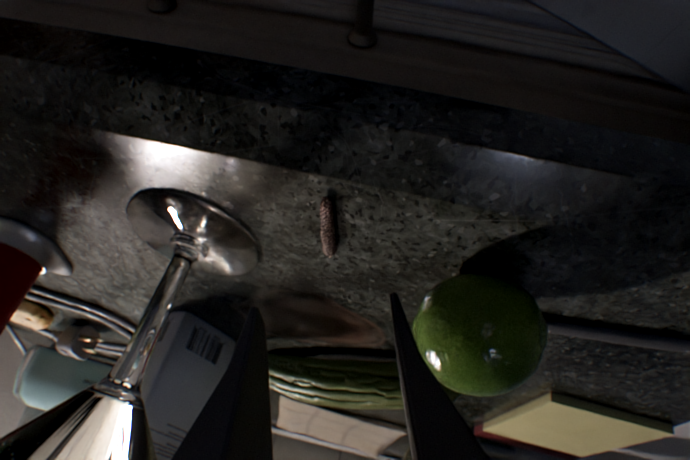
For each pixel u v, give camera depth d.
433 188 0.190
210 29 0.277
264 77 0.197
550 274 0.216
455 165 0.185
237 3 0.305
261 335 0.183
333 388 0.342
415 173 0.189
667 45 0.190
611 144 0.184
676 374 0.269
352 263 0.249
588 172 0.177
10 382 0.704
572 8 0.187
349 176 0.195
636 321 0.232
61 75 0.198
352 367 0.344
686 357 0.251
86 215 0.275
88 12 0.283
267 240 0.250
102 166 0.229
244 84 0.194
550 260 0.208
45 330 0.527
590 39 0.282
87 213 0.273
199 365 0.364
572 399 0.331
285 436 0.675
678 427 0.500
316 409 0.512
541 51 0.285
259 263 0.273
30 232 0.306
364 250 0.236
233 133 0.196
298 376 0.359
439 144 0.183
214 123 0.195
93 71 0.195
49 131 0.215
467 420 0.437
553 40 0.284
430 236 0.214
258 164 0.200
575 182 0.180
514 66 0.264
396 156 0.188
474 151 0.182
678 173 0.177
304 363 0.367
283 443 0.670
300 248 0.249
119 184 0.239
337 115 0.186
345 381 0.339
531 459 0.507
